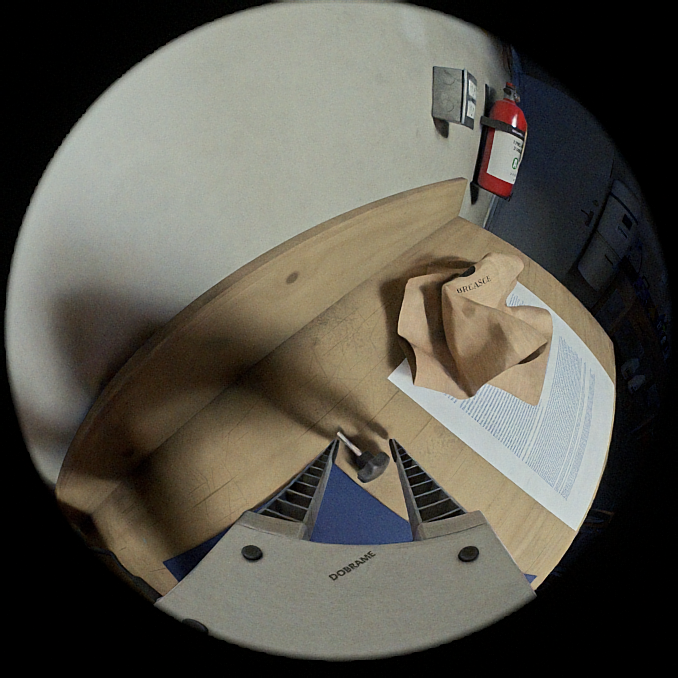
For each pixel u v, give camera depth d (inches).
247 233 5.74
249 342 7.22
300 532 2.02
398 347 8.43
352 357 8.30
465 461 5.56
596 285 27.20
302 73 2.57
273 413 7.13
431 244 12.63
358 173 7.05
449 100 4.94
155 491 4.62
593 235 23.17
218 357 6.44
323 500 5.20
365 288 10.41
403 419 6.77
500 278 6.37
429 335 8.30
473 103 4.69
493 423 6.16
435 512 2.49
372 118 5.26
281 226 6.49
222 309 5.53
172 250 4.21
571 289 44.63
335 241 7.29
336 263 8.14
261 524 2.07
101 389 3.68
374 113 5.09
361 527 4.56
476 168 14.82
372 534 4.36
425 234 12.70
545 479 4.00
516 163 10.44
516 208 43.10
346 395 7.43
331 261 7.85
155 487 4.74
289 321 8.25
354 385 7.64
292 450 6.34
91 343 3.01
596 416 4.42
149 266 3.87
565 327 8.18
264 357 8.49
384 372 7.86
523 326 4.54
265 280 6.13
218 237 5.09
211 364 6.34
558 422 5.31
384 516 4.74
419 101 5.40
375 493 5.35
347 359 8.27
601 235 18.76
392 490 5.36
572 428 4.82
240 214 5.14
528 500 3.76
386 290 10.27
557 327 8.26
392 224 9.18
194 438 6.41
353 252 8.47
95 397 3.46
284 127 3.94
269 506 2.70
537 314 5.80
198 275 5.31
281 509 2.88
